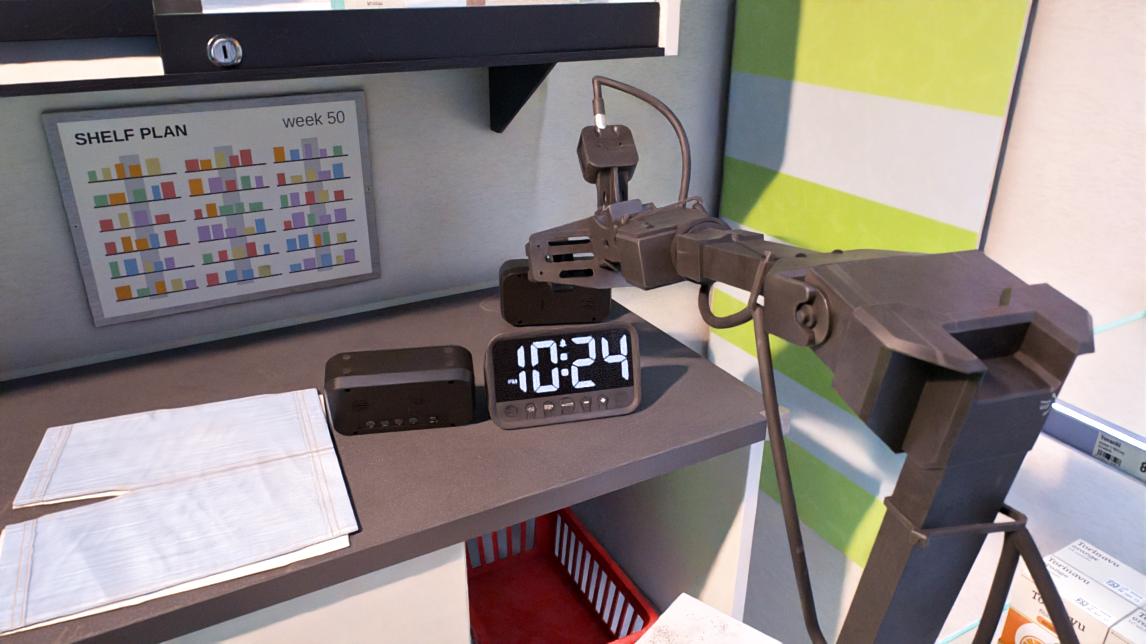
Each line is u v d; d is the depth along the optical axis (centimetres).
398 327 98.1
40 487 67.2
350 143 94.1
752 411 80.1
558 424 77.8
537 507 68.4
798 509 119.9
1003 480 33.3
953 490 32.6
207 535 61.7
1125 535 80.0
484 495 67.4
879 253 39.9
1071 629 33.8
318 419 77.4
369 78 93.3
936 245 90.3
